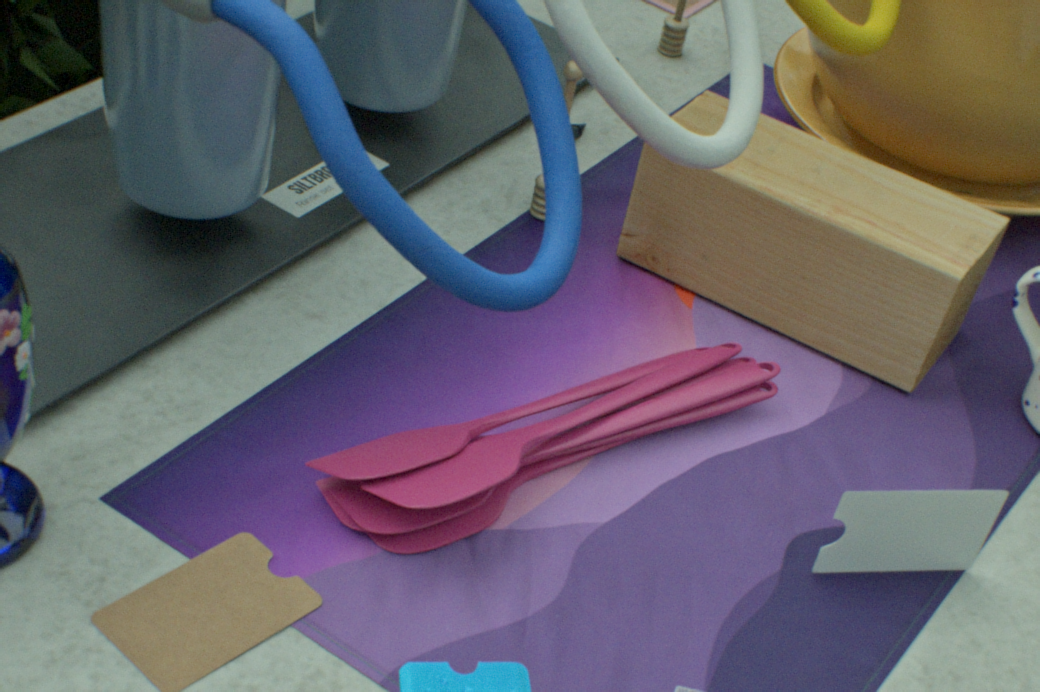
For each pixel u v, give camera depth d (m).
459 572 0.805
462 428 0.844
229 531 0.801
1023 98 1.011
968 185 1.106
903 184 0.978
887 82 1.042
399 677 0.749
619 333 0.972
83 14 1.416
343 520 0.808
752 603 0.821
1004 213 1.063
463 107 1.117
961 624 0.835
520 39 0.734
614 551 0.833
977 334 1.030
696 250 0.992
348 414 0.879
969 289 0.967
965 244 0.938
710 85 1.218
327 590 0.782
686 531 0.853
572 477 0.870
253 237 0.967
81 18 1.417
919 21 1.006
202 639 0.747
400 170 1.047
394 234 0.664
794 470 0.903
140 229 0.955
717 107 1.012
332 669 0.748
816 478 0.901
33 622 0.741
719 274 0.992
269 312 0.935
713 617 0.810
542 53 0.738
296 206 0.998
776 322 0.988
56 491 0.804
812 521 0.874
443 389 0.907
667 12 1.295
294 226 0.982
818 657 0.801
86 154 1.003
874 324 0.954
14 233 0.933
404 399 0.896
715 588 0.825
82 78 1.443
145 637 0.743
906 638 0.821
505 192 1.067
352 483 0.824
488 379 0.920
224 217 0.978
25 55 1.264
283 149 1.043
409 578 0.796
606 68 0.772
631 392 0.891
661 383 0.905
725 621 0.809
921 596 0.845
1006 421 0.967
